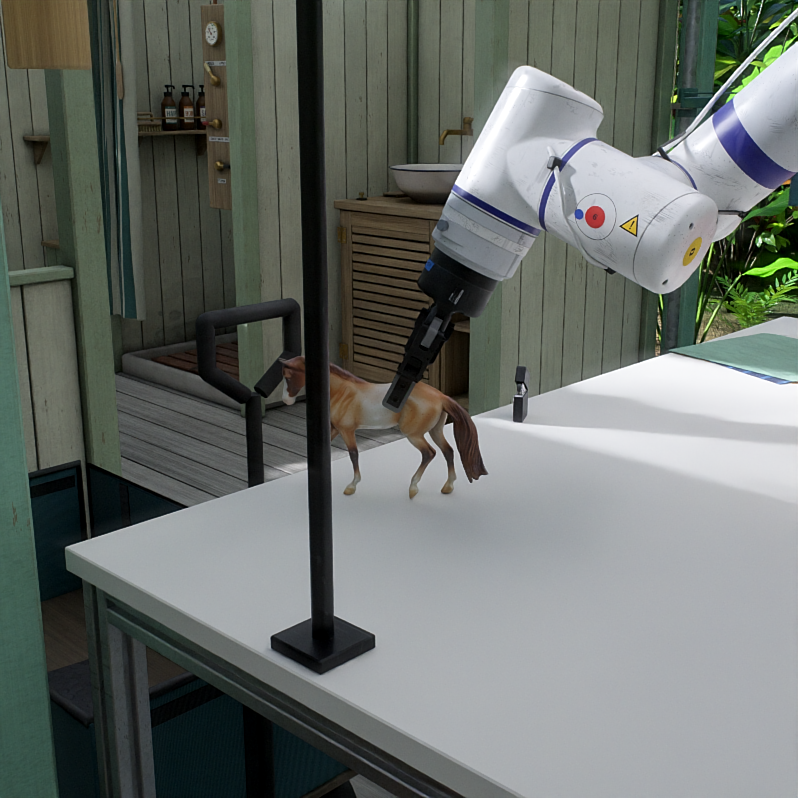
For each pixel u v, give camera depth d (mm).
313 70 742
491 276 1103
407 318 4478
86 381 2321
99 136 4569
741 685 816
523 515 1139
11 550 979
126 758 1101
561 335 3552
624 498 1186
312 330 791
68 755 1348
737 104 1064
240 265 4022
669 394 1586
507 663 847
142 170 4782
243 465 3671
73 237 2239
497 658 854
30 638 1010
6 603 986
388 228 4043
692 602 947
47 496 2144
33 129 5511
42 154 5499
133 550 1053
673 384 1640
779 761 725
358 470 1193
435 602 947
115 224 4624
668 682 820
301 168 763
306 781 1585
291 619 917
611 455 1324
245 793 1501
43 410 2287
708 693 806
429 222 3894
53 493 2153
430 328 1085
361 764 814
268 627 903
